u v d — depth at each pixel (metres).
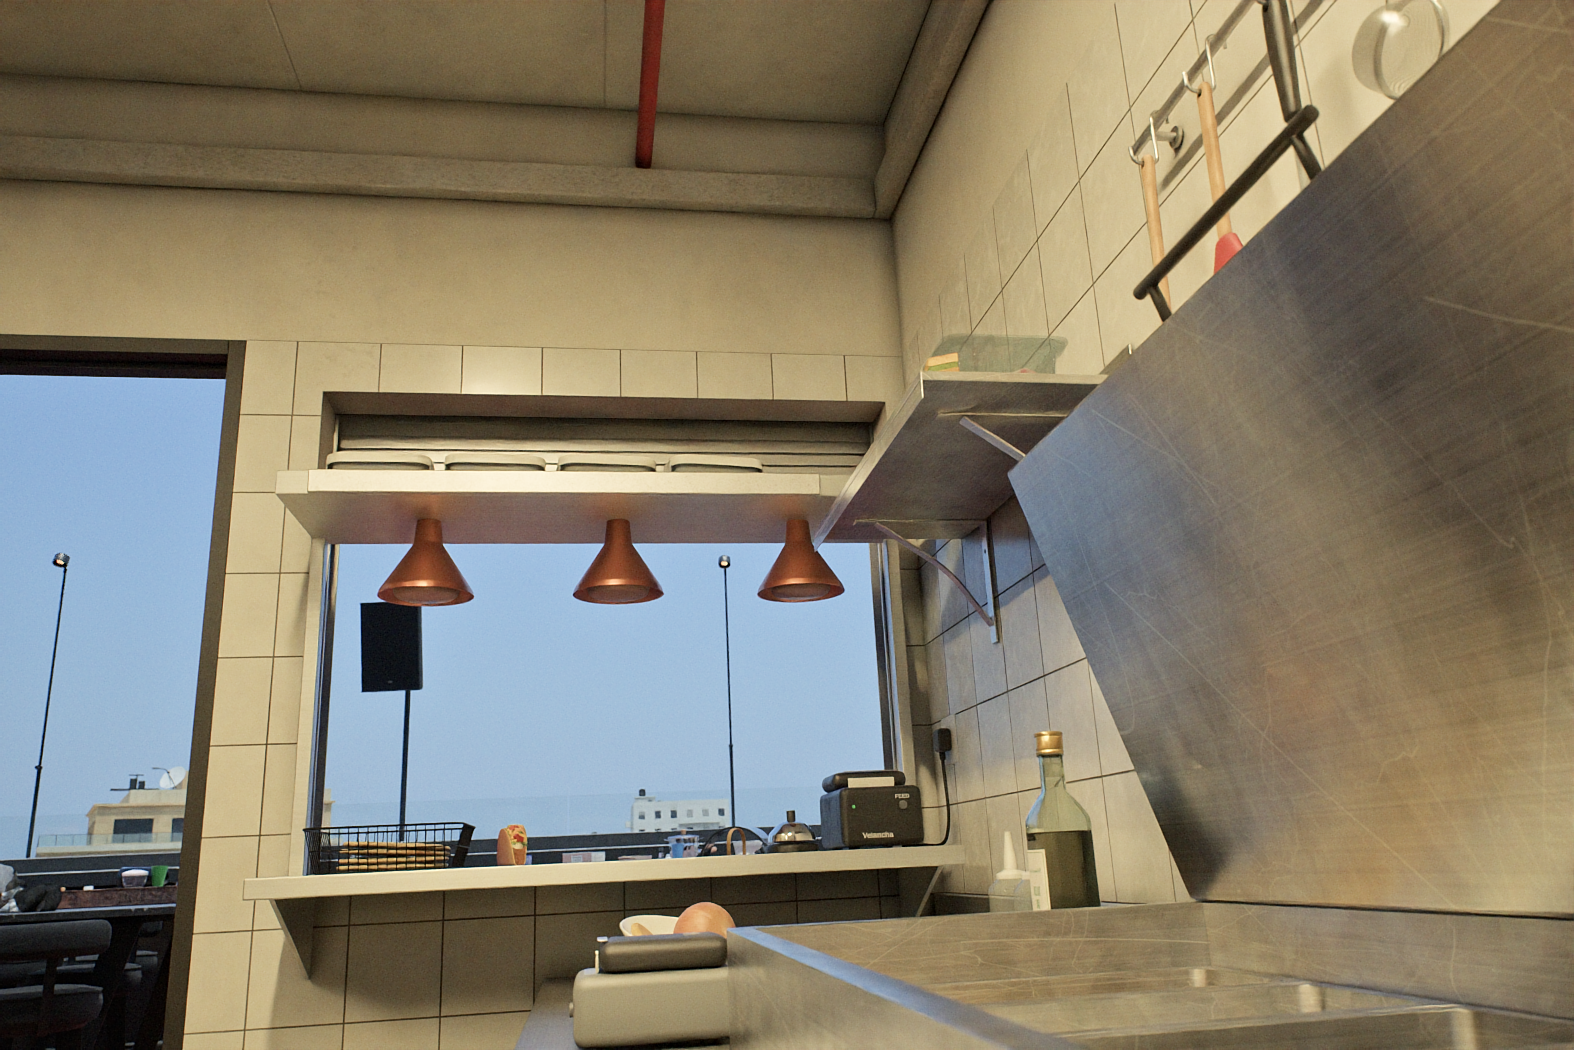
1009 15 1.763
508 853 1.942
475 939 1.933
